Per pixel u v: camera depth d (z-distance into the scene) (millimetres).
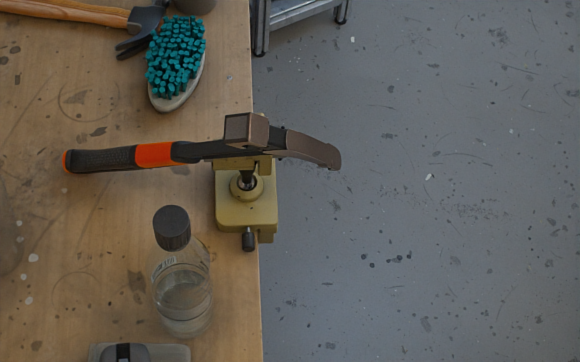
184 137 985
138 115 997
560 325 2017
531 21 2561
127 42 1017
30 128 976
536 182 2238
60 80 1017
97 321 855
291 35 2447
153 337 851
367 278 2047
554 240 2145
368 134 2278
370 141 2266
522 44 2505
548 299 2053
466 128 2316
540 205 2200
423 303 2022
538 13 2583
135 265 893
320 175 2195
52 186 936
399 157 2246
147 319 861
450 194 2196
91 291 872
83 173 929
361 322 1984
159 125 992
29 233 902
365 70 2398
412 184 2203
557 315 2031
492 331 1996
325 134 2267
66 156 915
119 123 989
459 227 2144
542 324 2015
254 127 690
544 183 2239
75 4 1053
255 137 691
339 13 2432
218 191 923
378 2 2548
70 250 896
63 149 964
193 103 1013
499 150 2285
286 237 2090
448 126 2315
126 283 881
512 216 2174
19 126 976
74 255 893
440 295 2037
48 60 1032
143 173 955
